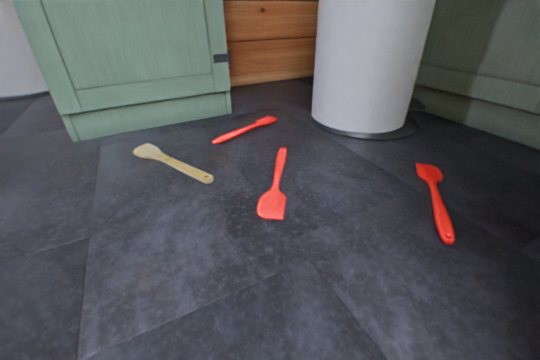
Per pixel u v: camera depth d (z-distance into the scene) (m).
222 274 0.370
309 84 1.316
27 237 0.431
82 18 0.627
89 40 0.653
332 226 0.451
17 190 0.549
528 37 0.634
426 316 0.315
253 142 0.740
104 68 0.696
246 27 1.184
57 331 0.301
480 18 0.714
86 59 0.668
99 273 0.371
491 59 0.717
